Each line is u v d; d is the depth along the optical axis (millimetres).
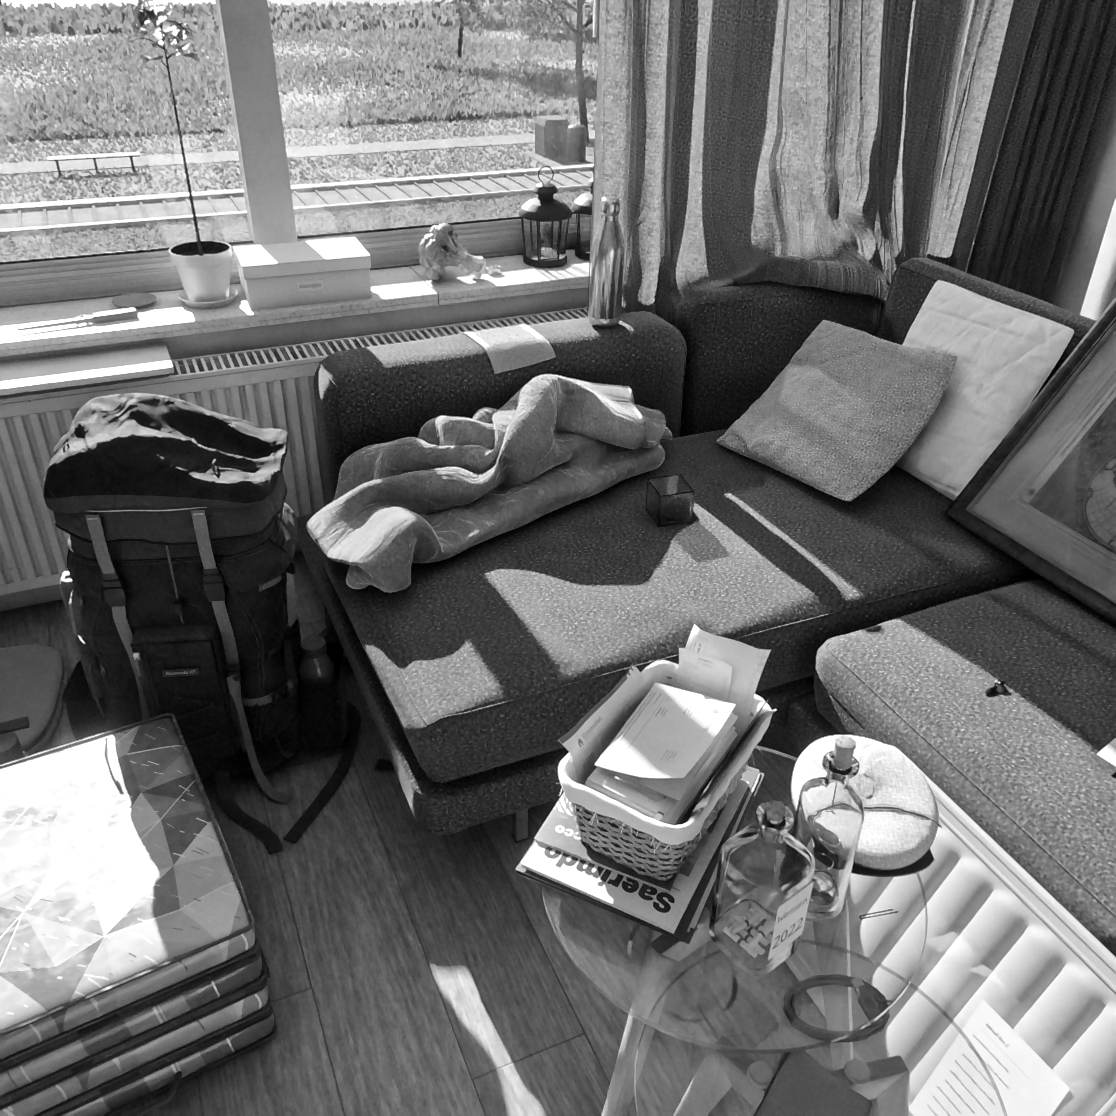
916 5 2661
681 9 2364
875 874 1310
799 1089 1140
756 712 1394
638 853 1257
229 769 2029
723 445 2466
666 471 2363
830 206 2751
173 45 2264
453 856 1921
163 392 2337
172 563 1773
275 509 1822
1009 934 1435
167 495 1688
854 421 2273
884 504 2245
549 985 1692
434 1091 1537
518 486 2160
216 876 1532
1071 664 1761
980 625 1868
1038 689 1698
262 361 2493
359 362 2246
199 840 1593
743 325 2607
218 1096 1526
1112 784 1514
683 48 2389
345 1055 1583
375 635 1858
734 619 1881
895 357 2352
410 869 1893
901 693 1705
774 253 2699
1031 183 3073
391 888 1855
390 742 1860
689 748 1294
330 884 1861
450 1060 1579
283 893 1842
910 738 1647
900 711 1688
